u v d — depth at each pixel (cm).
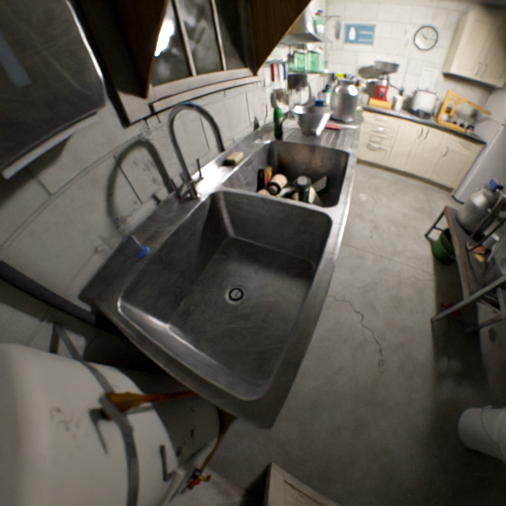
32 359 16.9
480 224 83.5
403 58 129.0
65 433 12.7
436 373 84.4
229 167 82.9
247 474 68.1
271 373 54.6
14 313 24.9
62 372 20.2
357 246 156.2
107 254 48.8
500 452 31.7
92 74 19.2
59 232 33.3
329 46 157.5
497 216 77.9
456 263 130.0
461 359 84.1
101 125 33.3
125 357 63.1
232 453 76.5
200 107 38.4
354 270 142.5
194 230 69.8
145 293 55.5
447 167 165.2
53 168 27.3
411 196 193.1
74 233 37.2
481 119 120.1
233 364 57.6
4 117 11.5
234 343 62.0
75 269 39.6
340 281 138.4
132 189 50.2
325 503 48.4
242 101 79.5
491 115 103.3
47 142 20.7
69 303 36.5
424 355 93.8
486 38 60.2
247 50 64.6
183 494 44.2
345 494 54.2
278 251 84.1
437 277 126.0
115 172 42.6
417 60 122.4
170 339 53.3
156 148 51.7
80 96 20.2
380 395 86.2
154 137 49.2
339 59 166.7
